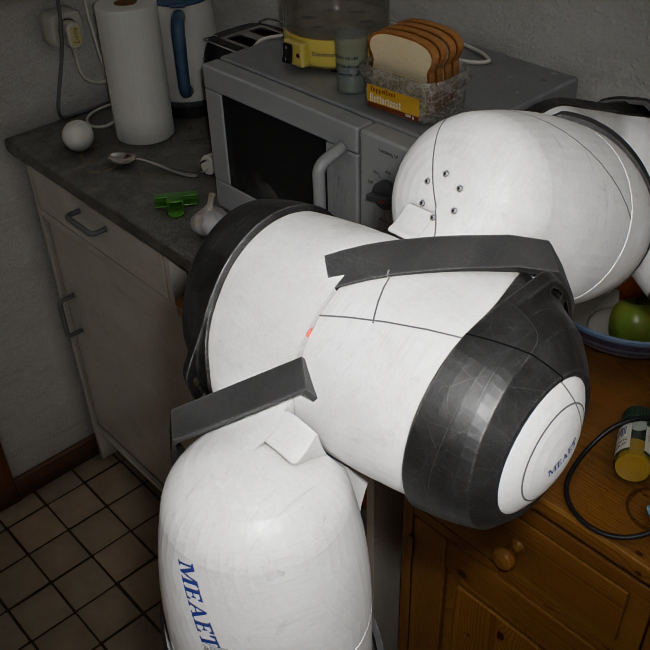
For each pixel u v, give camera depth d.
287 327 0.406
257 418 0.420
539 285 0.393
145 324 1.703
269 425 0.415
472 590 1.266
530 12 1.302
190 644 0.424
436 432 0.361
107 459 2.277
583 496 1.009
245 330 0.423
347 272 0.403
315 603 0.403
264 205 0.459
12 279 1.909
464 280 0.397
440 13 1.430
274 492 0.391
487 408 0.354
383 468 0.392
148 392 1.850
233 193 1.412
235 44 1.596
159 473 2.024
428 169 0.439
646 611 0.993
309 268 0.412
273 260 0.425
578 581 1.055
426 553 1.301
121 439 2.124
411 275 0.400
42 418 2.132
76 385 2.162
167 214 1.474
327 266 0.408
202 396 0.465
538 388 0.360
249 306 0.423
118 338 1.845
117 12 1.536
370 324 0.386
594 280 0.490
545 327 0.377
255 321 0.419
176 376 1.700
